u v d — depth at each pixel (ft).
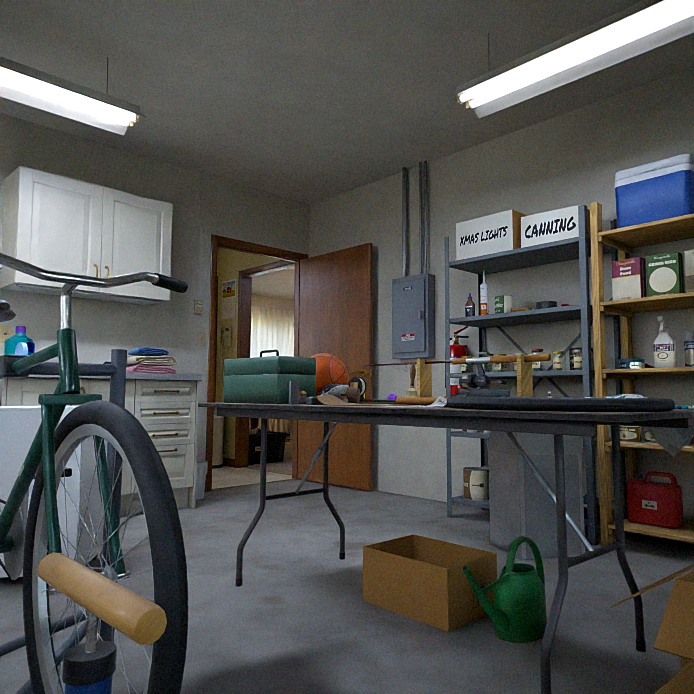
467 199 14.516
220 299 22.421
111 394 5.593
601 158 12.200
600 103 12.297
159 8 9.459
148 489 3.028
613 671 5.706
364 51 10.546
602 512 10.335
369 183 17.015
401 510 13.313
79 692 1.724
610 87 11.796
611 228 11.909
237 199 17.048
